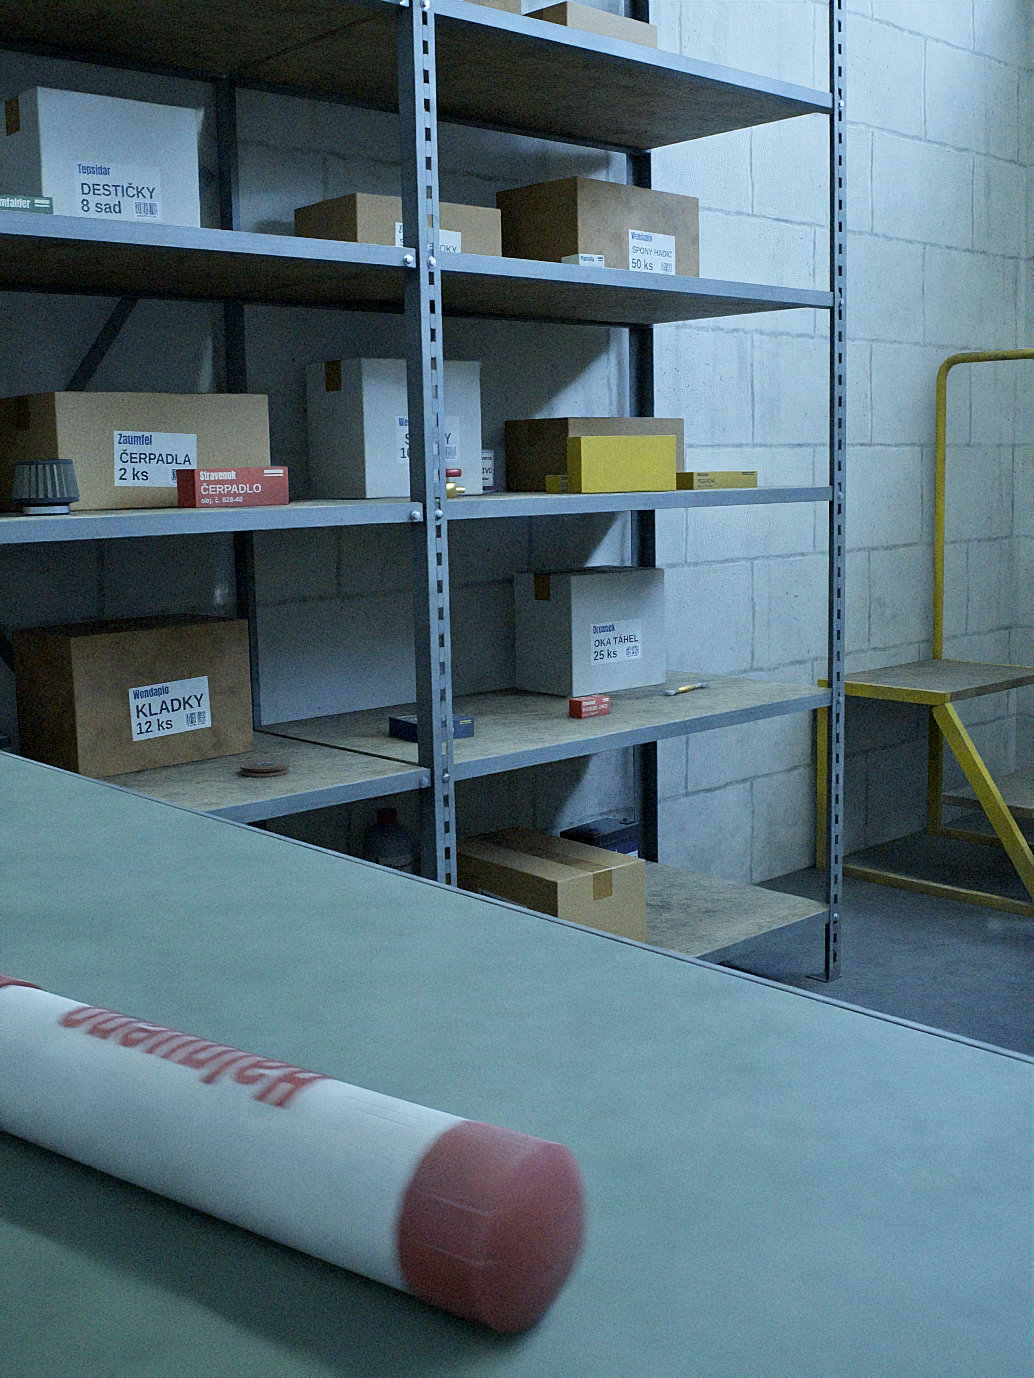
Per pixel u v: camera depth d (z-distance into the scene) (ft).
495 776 9.498
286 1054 0.729
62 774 1.428
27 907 0.986
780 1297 0.504
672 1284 0.515
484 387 9.145
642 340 9.903
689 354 10.353
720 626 10.835
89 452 6.633
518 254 8.801
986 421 12.995
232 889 1.021
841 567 8.894
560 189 8.512
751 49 10.507
